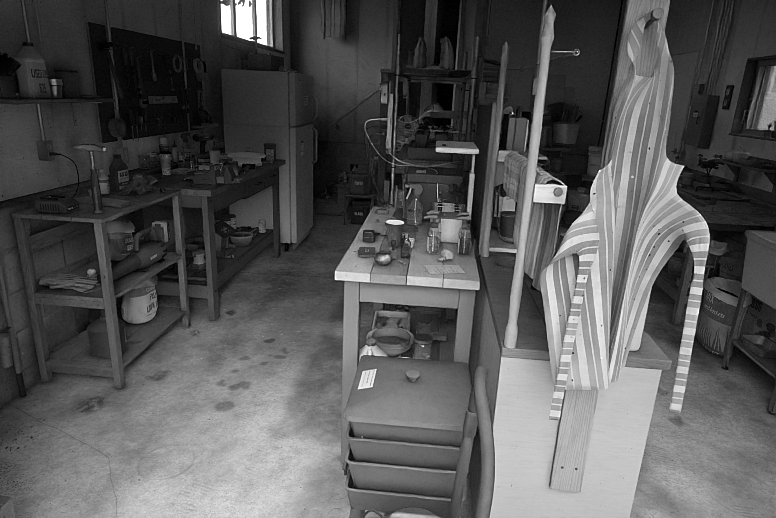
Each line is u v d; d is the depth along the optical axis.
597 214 1.226
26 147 2.720
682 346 1.297
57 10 2.872
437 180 2.732
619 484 1.571
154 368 2.957
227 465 2.227
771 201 3.743
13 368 2.603
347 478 1.745
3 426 2.410
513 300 1.432
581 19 6.888
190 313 3.687
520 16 6.941
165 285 3.538
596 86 7.110
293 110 4.760
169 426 2.463
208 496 2.054
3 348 2.385
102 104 3.272
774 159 3.943
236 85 4.740
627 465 1.549
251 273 4.531
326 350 3.249
